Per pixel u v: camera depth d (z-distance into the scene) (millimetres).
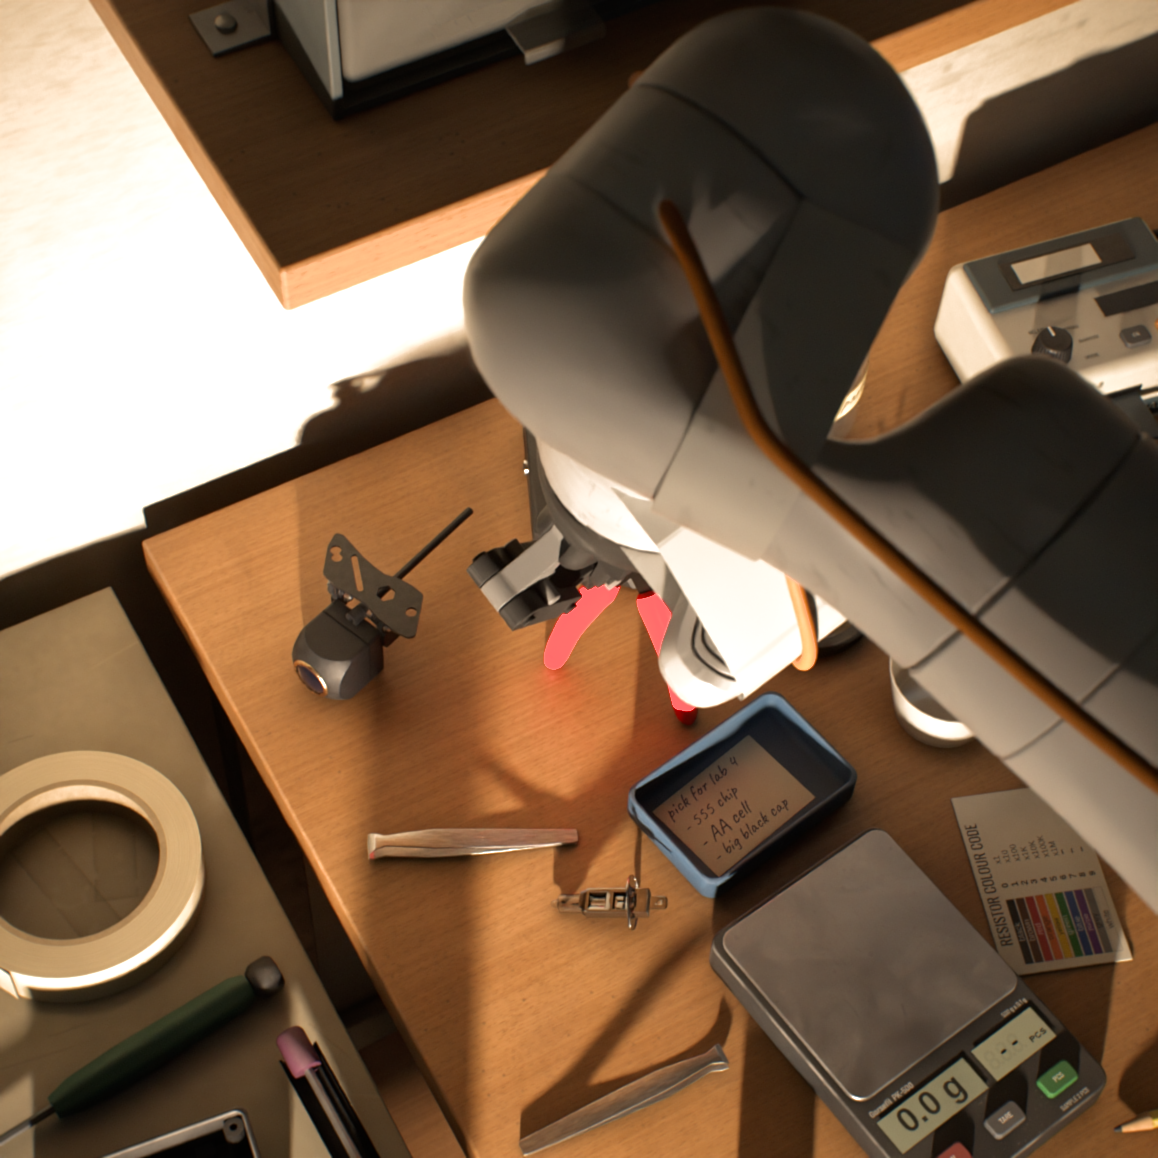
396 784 1070
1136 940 1041
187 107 749
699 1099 991
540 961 1023
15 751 1095
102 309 1033
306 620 1118
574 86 762
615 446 472
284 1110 1003
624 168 468
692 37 484
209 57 762
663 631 1037
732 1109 989
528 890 1042
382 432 1209
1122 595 457
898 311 1241
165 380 1090
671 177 464
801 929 1009
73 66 921
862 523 453
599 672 1108
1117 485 462
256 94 754
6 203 957
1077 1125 992
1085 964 1032
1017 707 469
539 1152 976
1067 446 462
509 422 1190
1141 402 1165
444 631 1117
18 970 1007
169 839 1044
